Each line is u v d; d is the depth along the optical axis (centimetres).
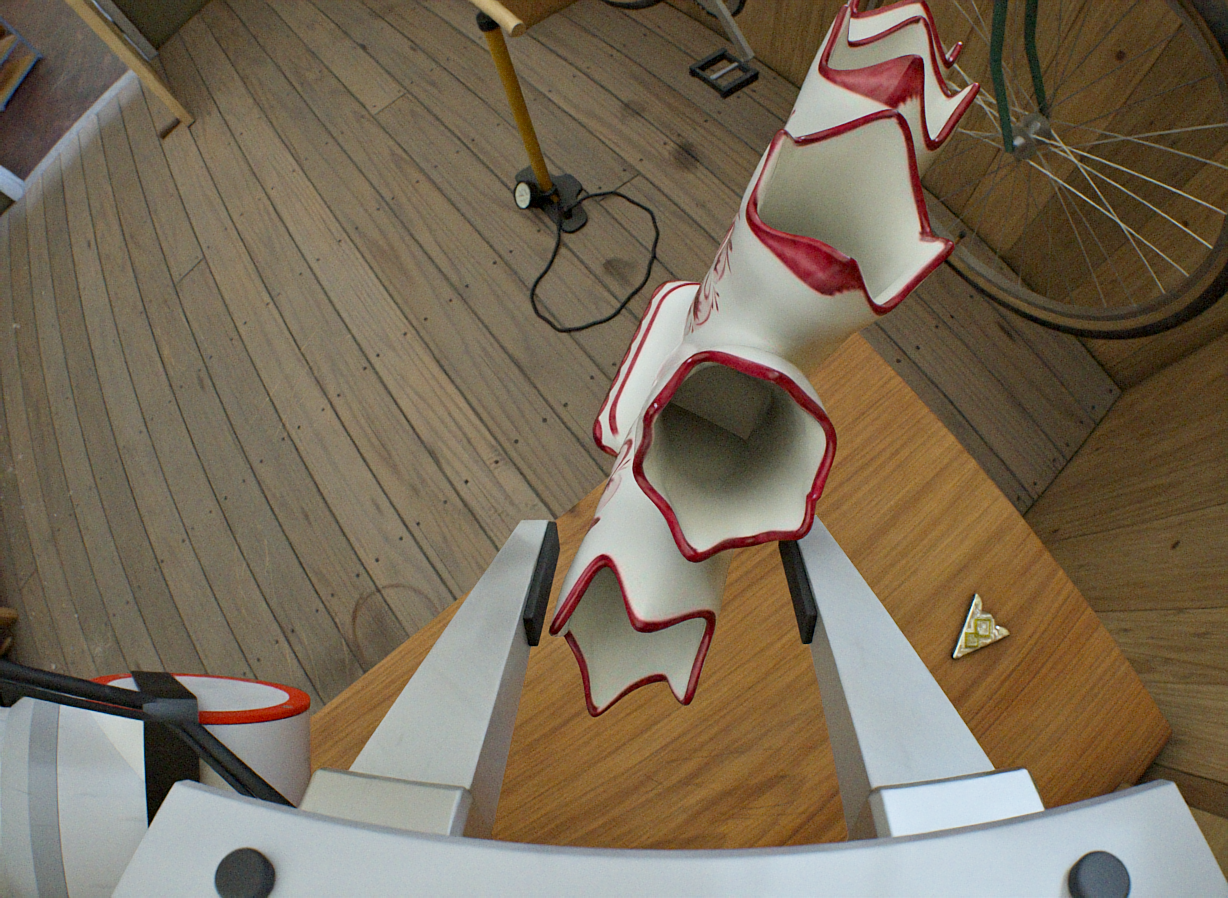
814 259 9.9
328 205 151.6
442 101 156.0
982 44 87.9
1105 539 69.9
